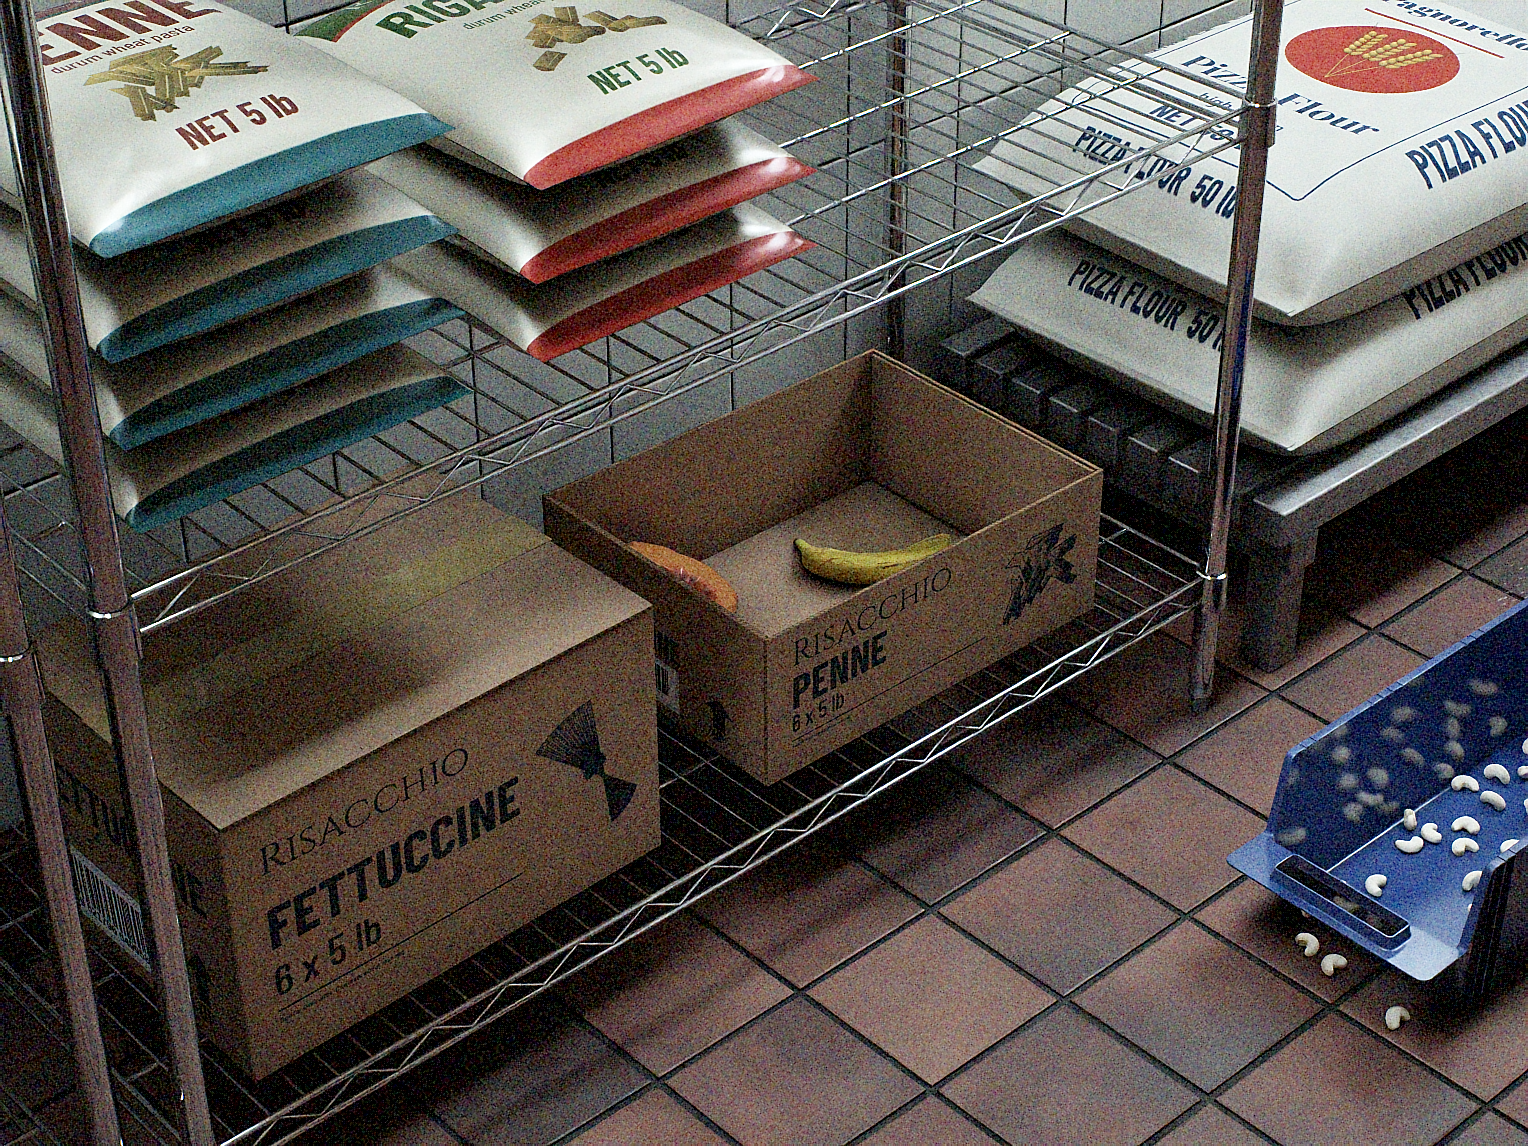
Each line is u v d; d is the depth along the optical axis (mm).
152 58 1752
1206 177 2599
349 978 2047
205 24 1798
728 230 2009
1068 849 2495
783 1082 2248
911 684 2390
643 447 2662
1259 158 2336
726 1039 2296
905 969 2361
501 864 2115
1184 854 2488
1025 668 2455
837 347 2799
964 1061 2268
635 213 1920
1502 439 3091
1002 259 2926
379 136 1735
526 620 2099
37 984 2354
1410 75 2751
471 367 2464
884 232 2735
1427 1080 2246
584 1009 2322
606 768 2158
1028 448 2505
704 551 2591
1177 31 2970
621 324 1937
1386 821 2507
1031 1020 2313
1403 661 2736
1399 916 2266
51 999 2341
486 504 2237
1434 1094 2233
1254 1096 2232
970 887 2457
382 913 2042
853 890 2449
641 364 2612
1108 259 2751
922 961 2370
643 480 2493
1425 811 2533
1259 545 2659
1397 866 2468
